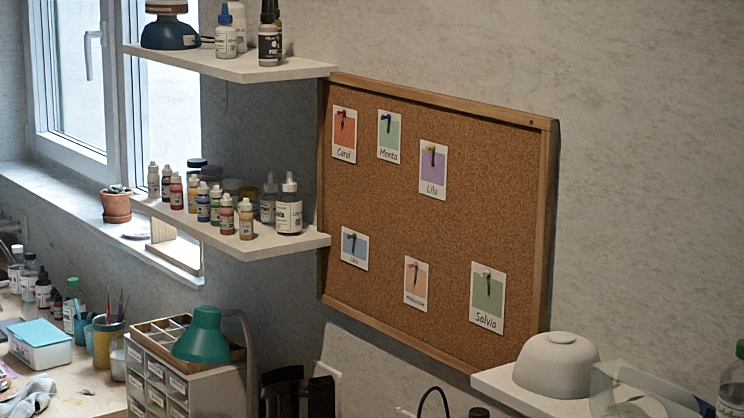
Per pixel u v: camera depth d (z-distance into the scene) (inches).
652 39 54.94
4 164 139.35
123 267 110.63
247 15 85.07
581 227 60.53
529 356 57.35
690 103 53.67
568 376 56.30
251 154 87.55
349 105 75.23
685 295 55.55
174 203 84.85
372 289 76.13
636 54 55.86
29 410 94.17
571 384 56.29
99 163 123.97
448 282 69.48
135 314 109.92
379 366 77.68
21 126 141.41
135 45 85.13
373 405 78.95
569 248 61.47
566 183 60.96
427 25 68.39
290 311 86.21
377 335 77.34
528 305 63.99
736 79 51.43
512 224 64.10
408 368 74.99
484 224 66.03
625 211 57.89
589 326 61.10
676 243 55.54
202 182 81.51
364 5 73.18
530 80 62.03
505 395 57.18
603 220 59.19
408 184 71.30
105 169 122.88
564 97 60.17
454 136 67.06
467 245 67.53
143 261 106.63
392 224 73.27
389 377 76.90
